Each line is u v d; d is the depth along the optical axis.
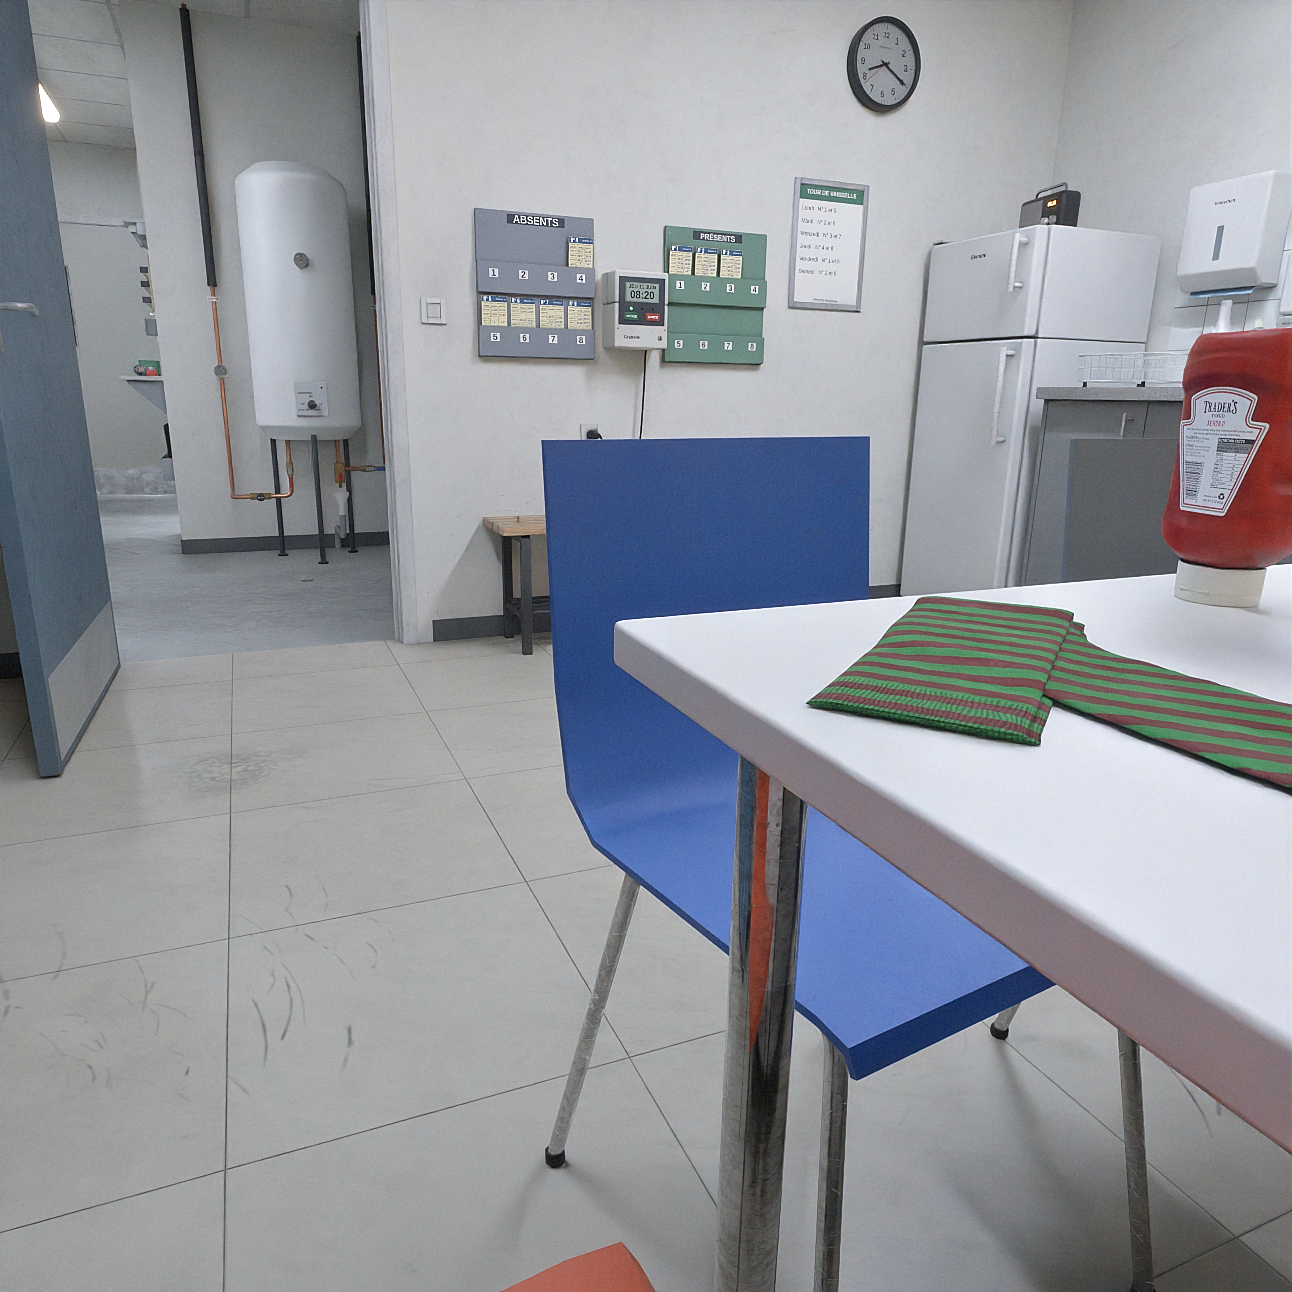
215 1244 0.962
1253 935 0.221
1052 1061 1.248
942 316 3.598
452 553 3.247
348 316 4.572
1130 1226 0.902
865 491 1.090
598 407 3.321
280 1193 1.025
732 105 3.236
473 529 3.255
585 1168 1.064
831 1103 0.663
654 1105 1.160
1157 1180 1.060
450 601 3.288
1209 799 0.296
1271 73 3.007
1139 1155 0.876
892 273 3.650
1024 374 3.273
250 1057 1.232
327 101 4.687
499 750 2.304
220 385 4.770
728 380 3.492
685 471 0.958
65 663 2.228
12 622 2.780
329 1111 1.142
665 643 0.473
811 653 0.458
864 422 3.773
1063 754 0.332
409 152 2.879
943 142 3.593
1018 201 3.795
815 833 0.901
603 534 0.918
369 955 1.459
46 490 2.194
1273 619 0.546
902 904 0.766
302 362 4.443
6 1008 1.322
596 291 3.214
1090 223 3.683
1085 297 3.293
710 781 0.984
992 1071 1.228
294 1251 0.956
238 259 4.709
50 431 2.281
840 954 0.694
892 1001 0.641
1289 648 0.482
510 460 3.245
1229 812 0.287
